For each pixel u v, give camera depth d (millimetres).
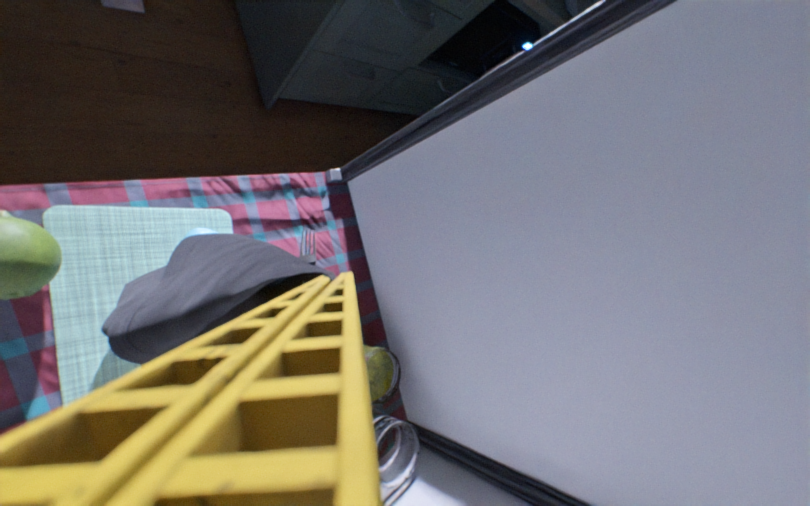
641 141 226
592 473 317
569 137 260
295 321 61
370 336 516
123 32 958
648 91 217
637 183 234
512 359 356
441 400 470
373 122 1630
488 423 408
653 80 214
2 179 769
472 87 292
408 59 1133
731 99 190
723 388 226
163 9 1036
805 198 179
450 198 366
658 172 223
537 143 279
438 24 975
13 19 807
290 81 1086
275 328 59
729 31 184
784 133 179
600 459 307
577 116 252
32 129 811
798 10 166
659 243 233
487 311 366
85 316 293
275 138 1258
